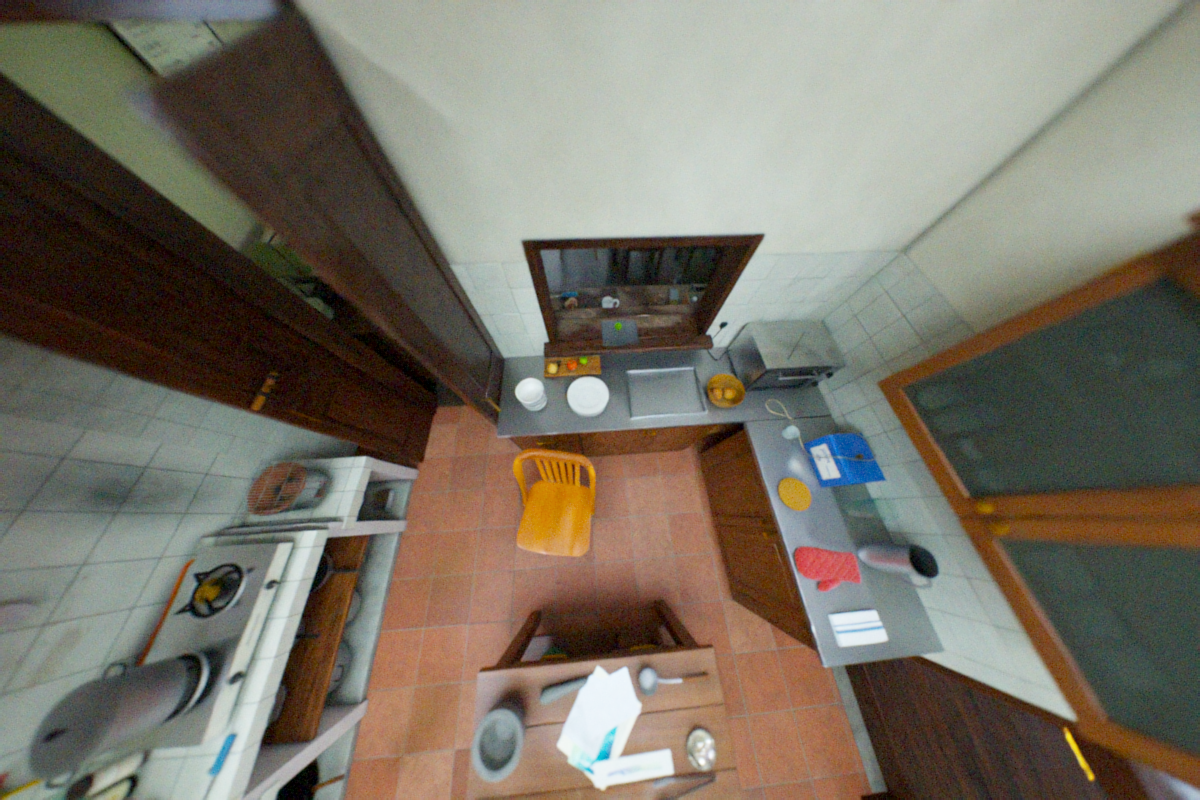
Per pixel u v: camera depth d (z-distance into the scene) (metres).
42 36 0.938
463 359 1.066
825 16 0.544
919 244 1.041
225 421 1.392
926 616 1.067
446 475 2.103
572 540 1.537
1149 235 0.607
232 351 1.015
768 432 1.409
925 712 1.225
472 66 0.572
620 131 0.690
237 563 1.144
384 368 1.767
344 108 0.569
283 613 1.150
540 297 1.176
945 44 0.589
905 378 0.877
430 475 2.099
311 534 1.289
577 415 1.430
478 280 1.075
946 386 0.781
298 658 1.352
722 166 0.778
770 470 1.320
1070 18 0.564
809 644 1.091
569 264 3.232
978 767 1.056
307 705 1.276
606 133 0.691
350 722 1.402
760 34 0.560
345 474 1.562
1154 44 0.586
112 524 1.032
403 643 1.643
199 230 0.931
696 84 0.622
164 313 0.850
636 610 1.746
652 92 0.629
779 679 1.606
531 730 0.944
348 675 1.533
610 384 1.519
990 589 0.892
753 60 0.593
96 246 0.731
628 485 2.100
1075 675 0.578
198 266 0.925
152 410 1.153
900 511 1.154
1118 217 0.643
